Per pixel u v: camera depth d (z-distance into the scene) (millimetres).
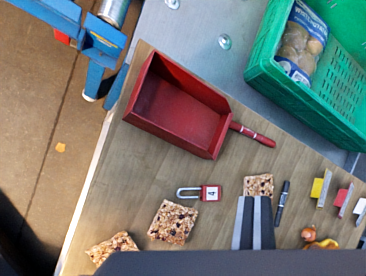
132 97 423
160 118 487
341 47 890
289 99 742
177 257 82
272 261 79
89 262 491
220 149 570
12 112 954
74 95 1033
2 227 1023
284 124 866
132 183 494
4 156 973
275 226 696
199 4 641
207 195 560
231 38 702
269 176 641
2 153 968
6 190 1001
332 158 1029
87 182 963
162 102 482
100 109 1089
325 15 795
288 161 680
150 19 596
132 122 450
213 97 476
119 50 656
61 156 1062
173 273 77
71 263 475
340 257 78
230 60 716
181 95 496
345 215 868
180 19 628
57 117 1024
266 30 666
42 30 938
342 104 982
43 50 954
